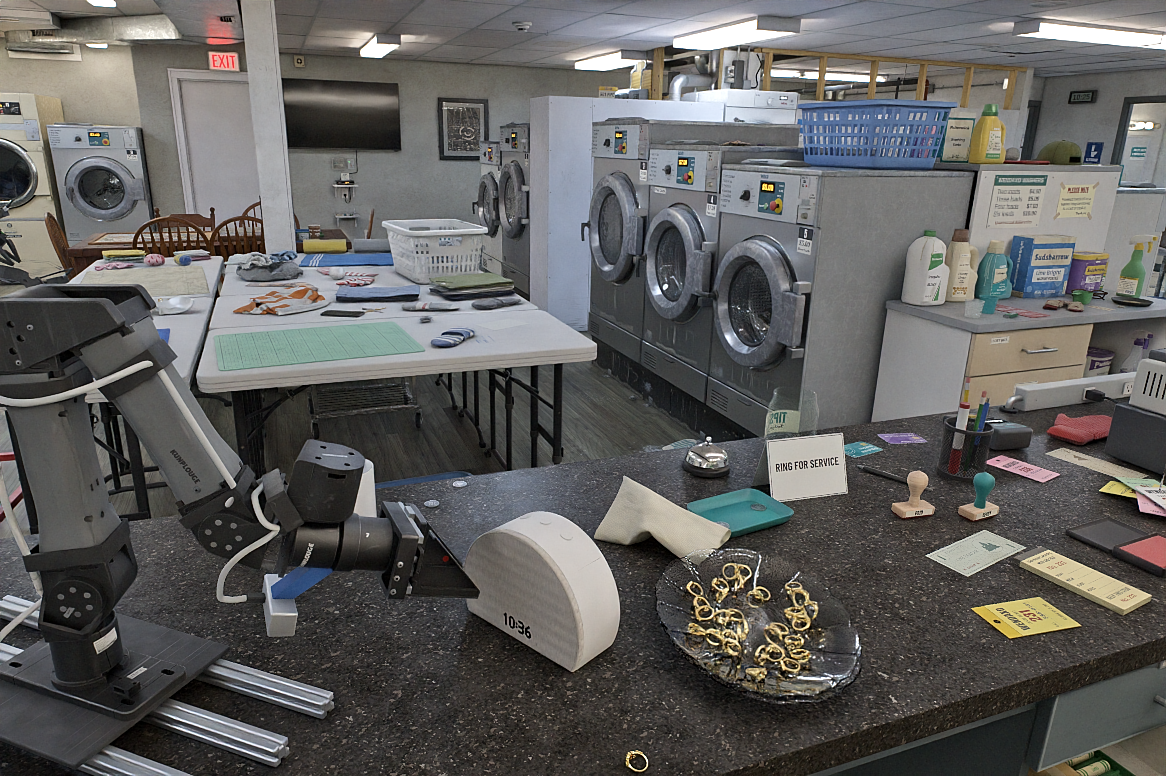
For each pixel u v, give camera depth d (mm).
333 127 8619
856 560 1124
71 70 8382
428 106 9007
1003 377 2903
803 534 1196
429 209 9349
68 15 7184
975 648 931
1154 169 10259
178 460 727
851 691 852
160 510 3204
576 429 4210
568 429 4207
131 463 2215
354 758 745
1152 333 3348
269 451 3827
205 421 755
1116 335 3494
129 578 790
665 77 9946
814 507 1286
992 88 8578
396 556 792
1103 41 5585
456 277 3433
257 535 749
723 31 5710
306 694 800
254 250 5423
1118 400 1880
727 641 872
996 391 2911
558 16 5531
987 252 3210
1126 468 1473
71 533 732
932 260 3001
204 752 749
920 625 973
